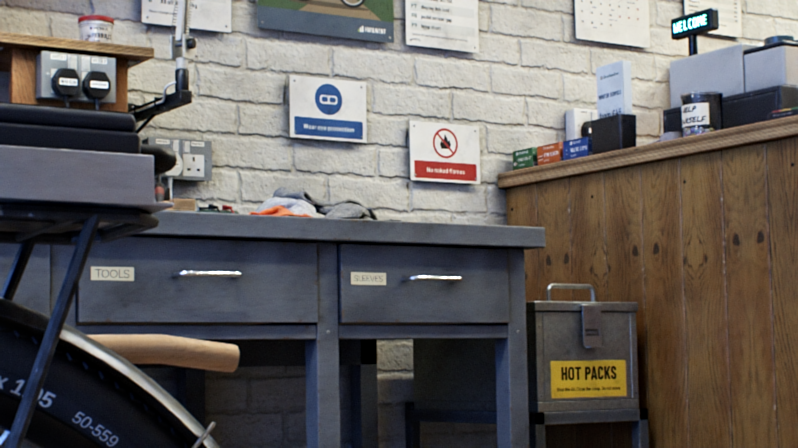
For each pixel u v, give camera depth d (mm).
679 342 3225
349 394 3475
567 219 3551
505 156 3773
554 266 3585
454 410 3340
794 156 2975
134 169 1021
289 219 2693
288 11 3455
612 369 3207
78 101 2922
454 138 3675
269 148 3418
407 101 3628
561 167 3540
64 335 1036
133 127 1036
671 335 3246
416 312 2848
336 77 3528
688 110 3249
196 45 3027
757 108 3249
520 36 3831
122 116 1033
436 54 3685
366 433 3416
